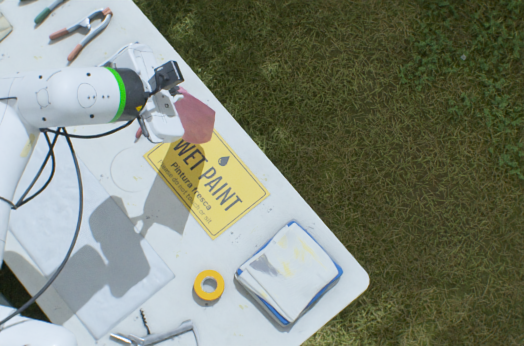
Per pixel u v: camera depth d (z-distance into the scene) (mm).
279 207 2012
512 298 2702
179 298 1964
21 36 2105
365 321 2686
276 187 2023
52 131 1594
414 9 2922
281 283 1940
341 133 2813
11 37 2104
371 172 2794
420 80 2831
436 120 2834
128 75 1596
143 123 1636
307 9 2900
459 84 2854
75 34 2107
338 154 2800
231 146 2045
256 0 2927
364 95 2849
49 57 2093
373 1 2928
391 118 2835
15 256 1984
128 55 1660
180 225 2002
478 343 2673
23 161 1563
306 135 2818
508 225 2744
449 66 2877
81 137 1627
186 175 2026
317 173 2776
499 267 2726
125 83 1578
